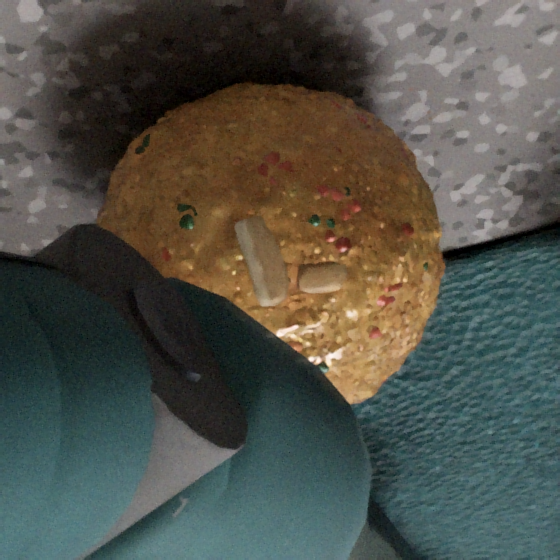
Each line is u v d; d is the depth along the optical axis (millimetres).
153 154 176
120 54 183
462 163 213
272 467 102
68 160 197
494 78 199
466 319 245
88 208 207
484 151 212
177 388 91
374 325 172
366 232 169
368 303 170
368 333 172
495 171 216
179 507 97
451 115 204
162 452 89
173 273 168
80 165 199
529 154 214
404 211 173
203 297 107
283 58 188
